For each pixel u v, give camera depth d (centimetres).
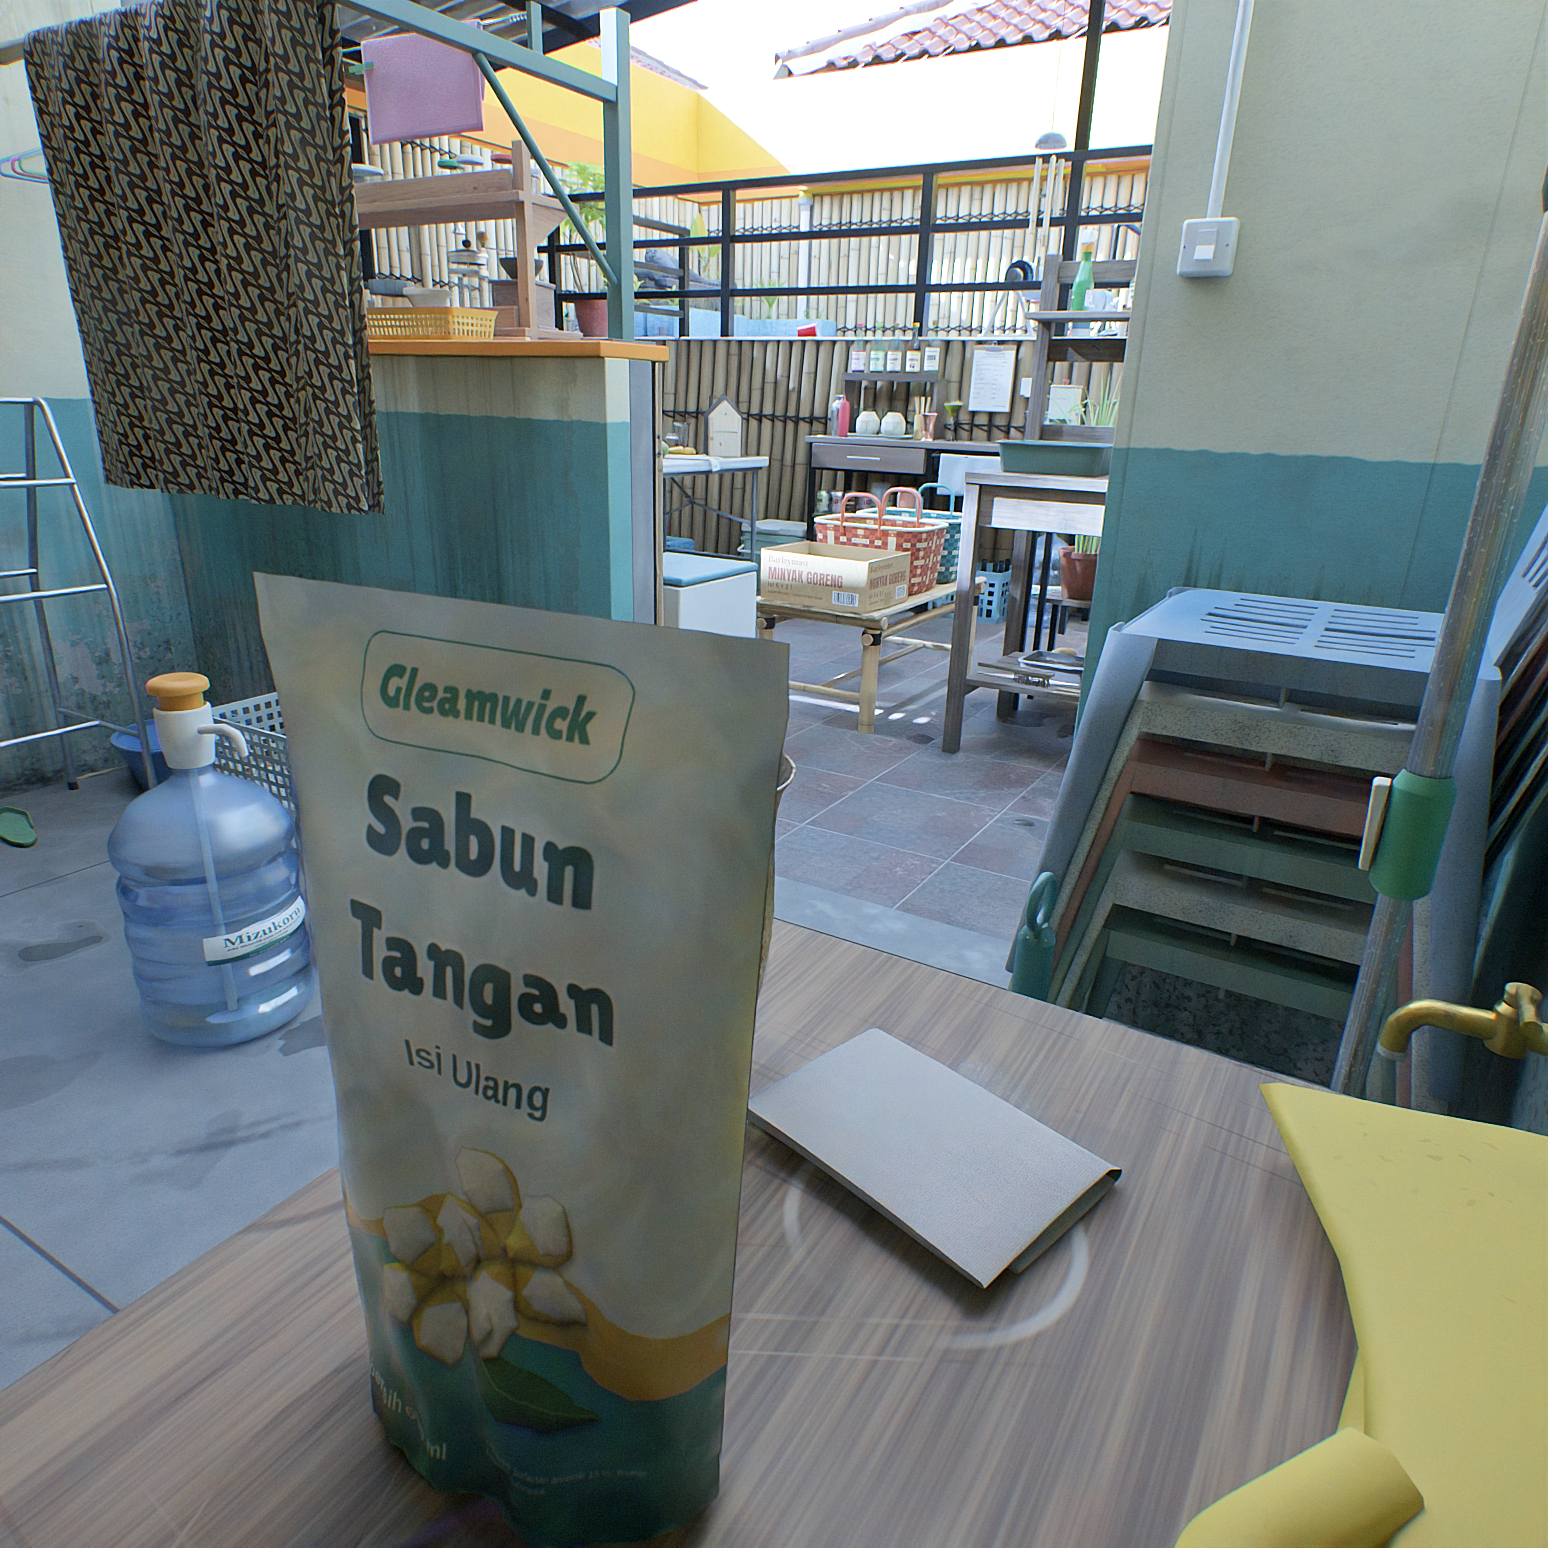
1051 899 63.4
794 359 588.9
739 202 916.0
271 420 182.6
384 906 20.9
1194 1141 36.3
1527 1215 29.1
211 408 188.8
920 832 269.1
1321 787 114.7
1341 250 140.4
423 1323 23.0
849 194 864.5
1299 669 110.3
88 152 188.7
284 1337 27.8
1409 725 112.1
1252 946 130.3
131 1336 27.7
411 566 251.1
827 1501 24.1
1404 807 63.1
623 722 18.1
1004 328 830.7
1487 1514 21.1
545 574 229.8
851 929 217.9
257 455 184.6
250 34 163.0
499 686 19.3
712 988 18.7
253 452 184.4
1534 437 55.6
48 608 272.7
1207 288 149.6
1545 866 118.8
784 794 291.9
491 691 19.3
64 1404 25.8
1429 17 129.3
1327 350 144.3
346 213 165.7
